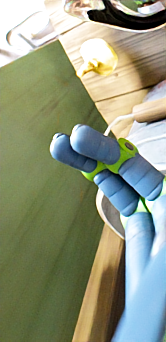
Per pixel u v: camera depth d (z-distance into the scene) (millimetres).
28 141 224
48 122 271
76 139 75
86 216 257
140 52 281
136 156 84
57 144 79
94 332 149
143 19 121
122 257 182
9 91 225
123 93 323
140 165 80
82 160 82
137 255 58
